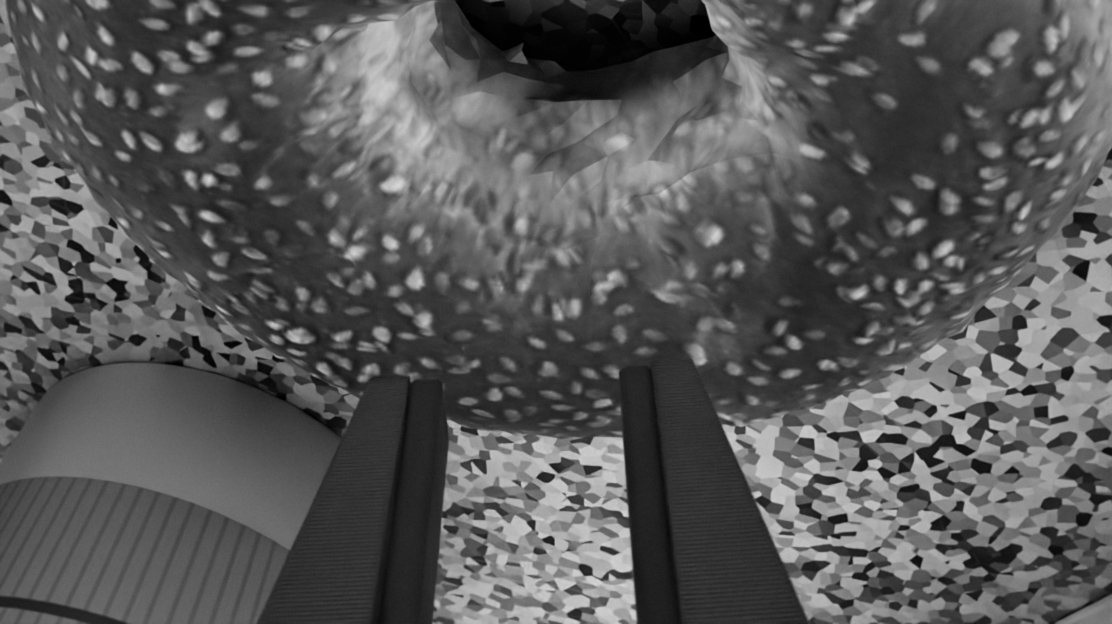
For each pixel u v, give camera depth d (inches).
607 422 6.98
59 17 5.82
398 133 6.22
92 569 8.04
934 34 5.45
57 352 9.29
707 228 6.16
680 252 6.26
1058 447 8.13
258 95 5.91
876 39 5.48
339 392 9.00
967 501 8.58
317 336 6.73
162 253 6.59
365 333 6.64
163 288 8.67
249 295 6.62
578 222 6.42
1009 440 8.17
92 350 9.21
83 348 9.21
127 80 5.86
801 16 5.43
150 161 6.14
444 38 6.46
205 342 8.93
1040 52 5.47
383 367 6.79
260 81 5.87
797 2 5.38
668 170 6.20
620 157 6.39
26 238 8.61
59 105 6.12
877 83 5.61
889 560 9.10
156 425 8.79
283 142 6.06
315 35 5.74
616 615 10.06
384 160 6.23
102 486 8.43
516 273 6.46
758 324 6.44
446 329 6.60
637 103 6.41
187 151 6.06
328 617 3.17
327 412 9.16
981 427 8.14
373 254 6.38
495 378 6.77
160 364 9.13
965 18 5.42
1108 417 7.90
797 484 8.77
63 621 7.81
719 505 3.44
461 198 6.36
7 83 7.79
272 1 5.55
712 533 3.34
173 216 6.34
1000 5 5.40
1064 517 8.52
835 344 6.48
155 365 9.13
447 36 6.48
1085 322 7.47
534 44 6.97
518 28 6.92
